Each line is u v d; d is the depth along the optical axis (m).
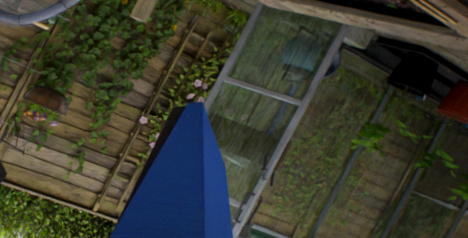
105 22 6.505
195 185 0.096
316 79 4.843
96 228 7.762
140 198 0.097
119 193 7.075
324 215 6.145
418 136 6.084
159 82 6.943
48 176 6.721
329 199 6.154
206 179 0.099
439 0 2.395
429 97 6.255
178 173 0.099
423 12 2.842
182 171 0.099
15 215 7.838
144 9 2.140
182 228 0.090
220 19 7.051
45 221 7.810
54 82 6.457
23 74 6.350
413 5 2.788
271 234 5.842
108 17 6.580
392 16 2.926
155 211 0.094
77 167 6.820
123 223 0.093
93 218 8.344
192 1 6.800
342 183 6.144
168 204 0.094
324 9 3.133
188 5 6.801
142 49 6.802
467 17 2.465
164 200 0.095
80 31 6.498
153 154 0.106
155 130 6.944
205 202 0.094
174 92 7.058
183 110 0.111
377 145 5.749
